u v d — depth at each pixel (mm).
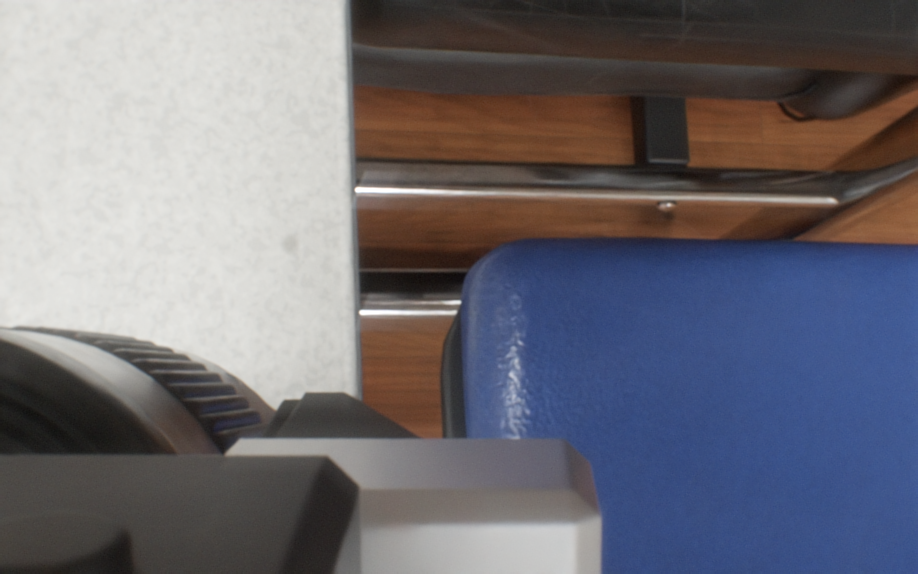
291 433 96
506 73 699
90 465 61
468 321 320
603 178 767
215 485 59
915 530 338
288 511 55
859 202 788
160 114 344
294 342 343
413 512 71
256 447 79
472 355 318
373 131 1139
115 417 86
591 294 315
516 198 754
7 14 338
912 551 337
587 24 447
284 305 344
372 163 730
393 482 73
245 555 51
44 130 335
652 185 774
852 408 336
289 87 355
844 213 810
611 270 317
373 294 1089
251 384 338
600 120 1201
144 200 339
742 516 325
